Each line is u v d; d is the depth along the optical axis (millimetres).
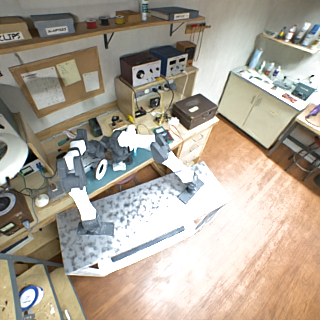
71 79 1134
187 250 1696
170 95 1771
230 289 1487
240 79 2316
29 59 909
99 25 901
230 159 2451
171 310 1377
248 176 2286
